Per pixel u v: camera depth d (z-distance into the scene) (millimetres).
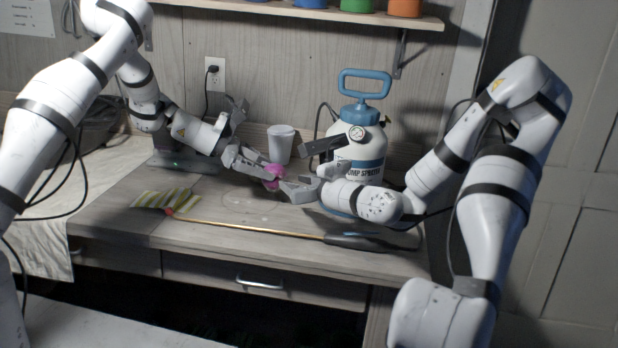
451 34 1342
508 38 1466
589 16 1417
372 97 1144
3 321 711
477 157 649
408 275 1002
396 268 1022
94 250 1177
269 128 1458
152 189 1268
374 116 1137
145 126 1073
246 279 1137
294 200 995
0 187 643
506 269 539
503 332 1939
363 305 1112
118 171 1351
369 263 1031
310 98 1490
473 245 566
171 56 1506
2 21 1549
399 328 502
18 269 1169
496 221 554
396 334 506
